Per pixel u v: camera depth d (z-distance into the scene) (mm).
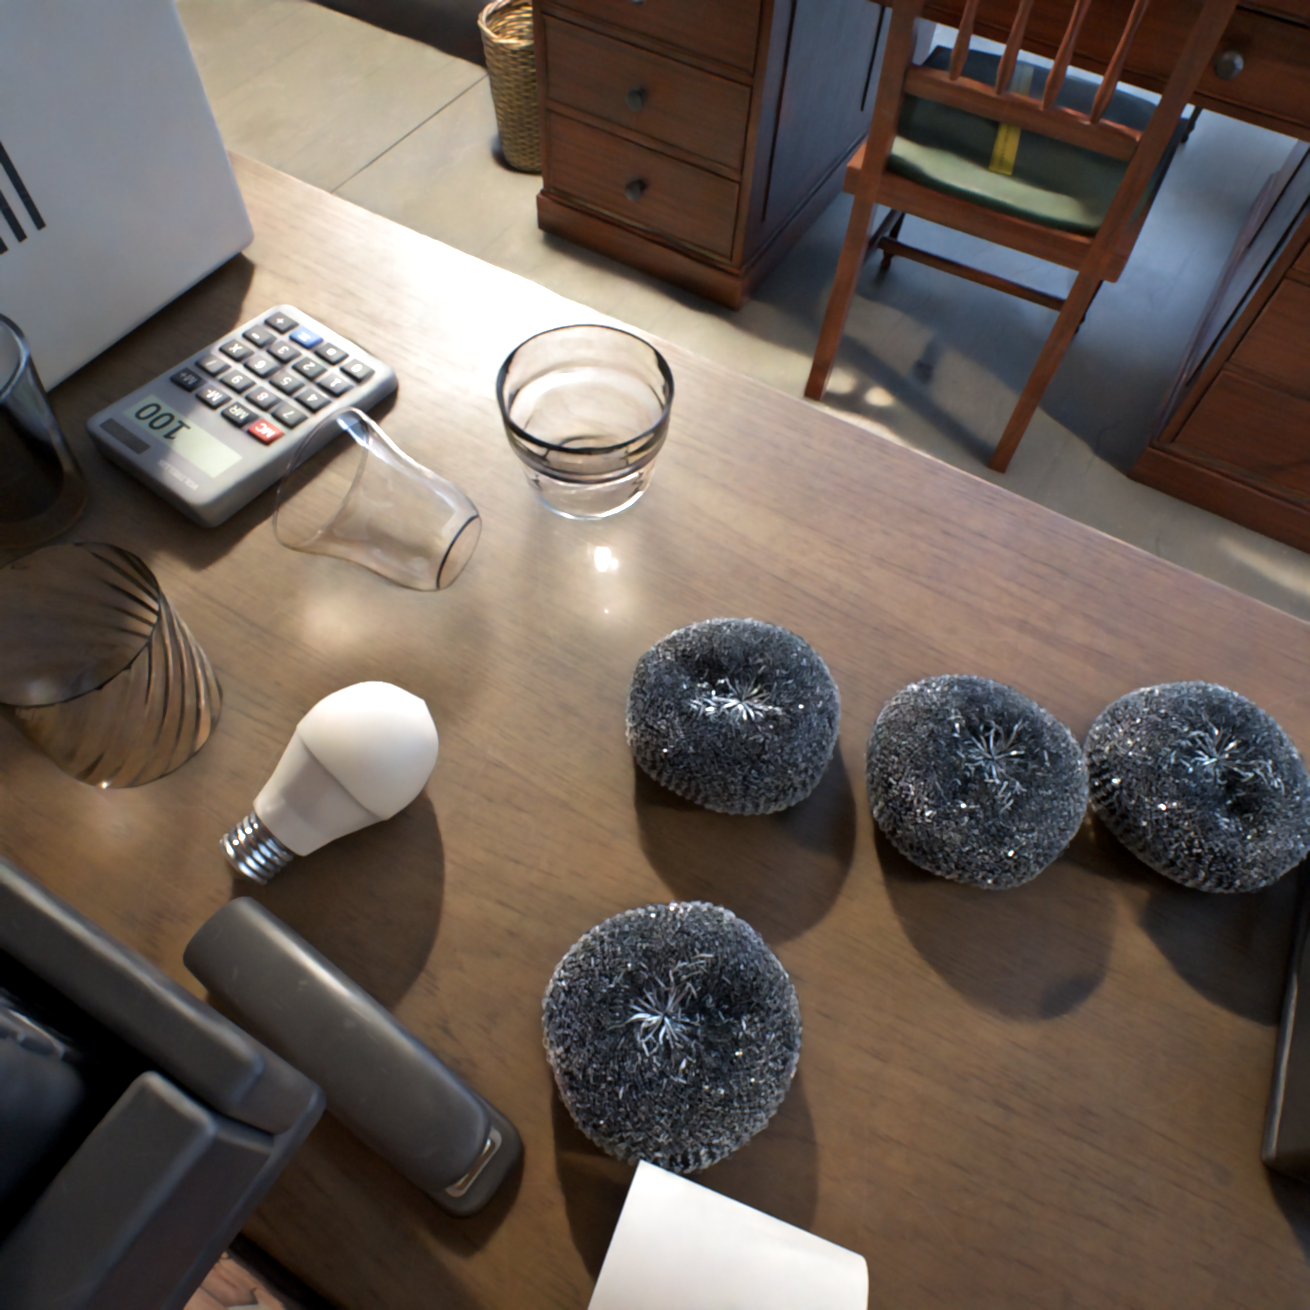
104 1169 141
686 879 440
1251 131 2391
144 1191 140
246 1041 153
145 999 154
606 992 375
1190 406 1637
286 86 2354
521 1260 363
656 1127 354
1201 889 432
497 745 472
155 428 544
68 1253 136
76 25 487
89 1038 181
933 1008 415
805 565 534
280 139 2242
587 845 447
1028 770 430
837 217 2160
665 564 531
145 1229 140
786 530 546
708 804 440
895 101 1413
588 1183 377
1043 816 420
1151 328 2004
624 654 500
